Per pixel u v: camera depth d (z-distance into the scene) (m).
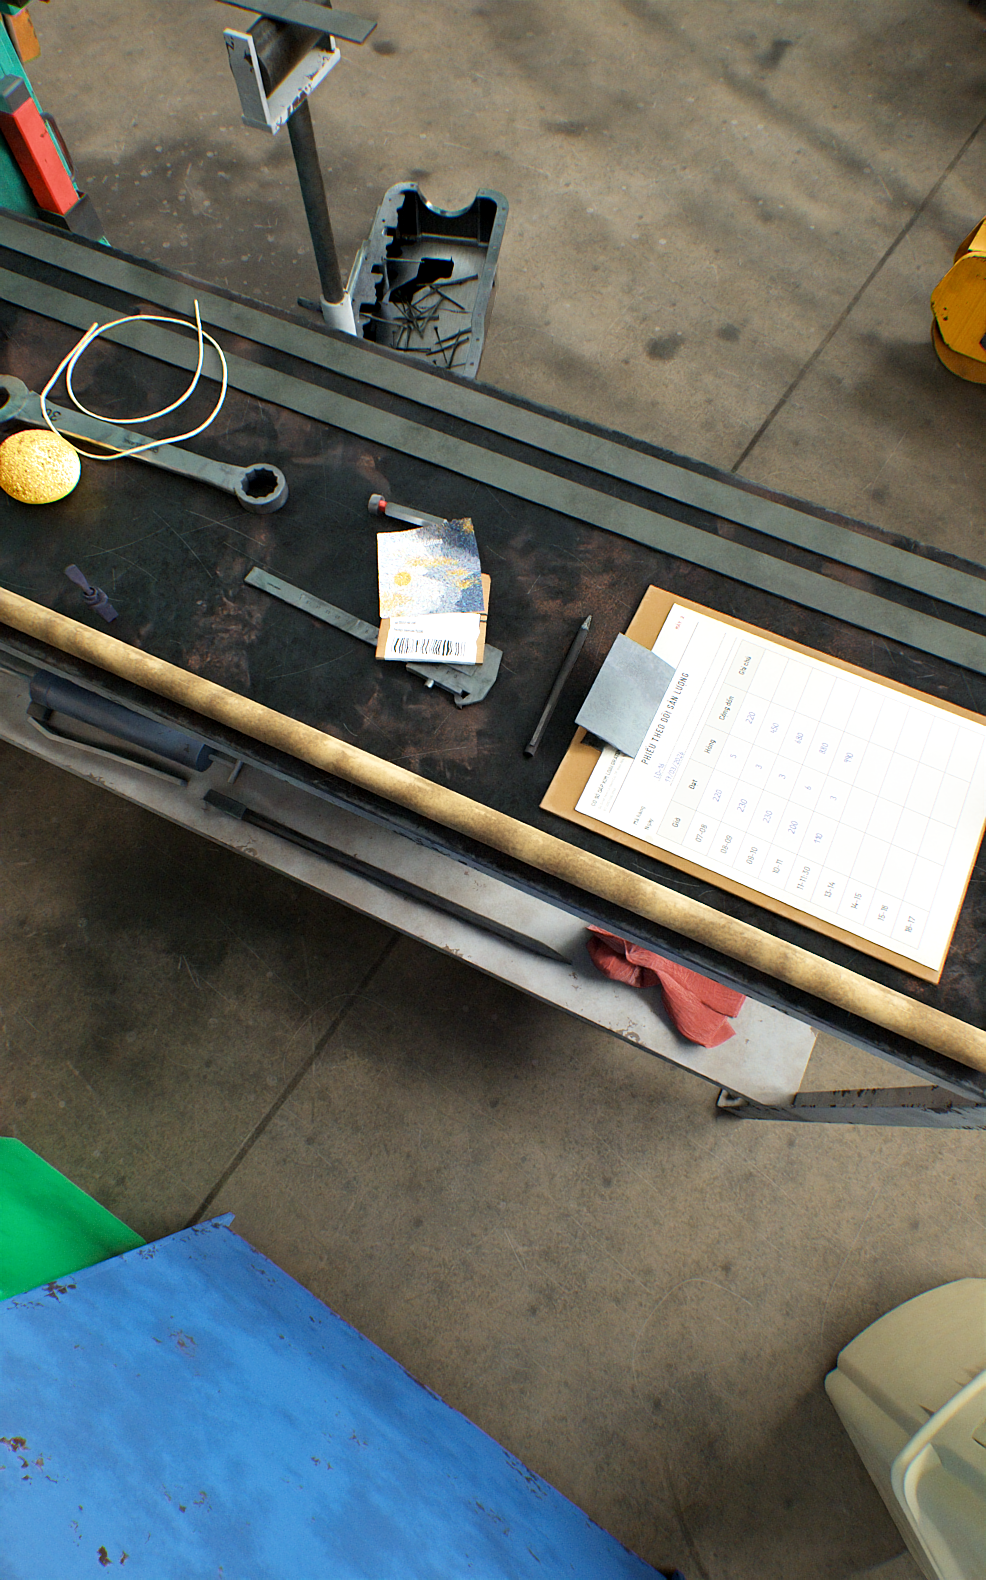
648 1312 1.242
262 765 0.711
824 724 0.680
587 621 0.713
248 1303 1.019
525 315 1.923
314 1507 0.717
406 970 1.415
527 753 0.674
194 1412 0.730
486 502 0.764
